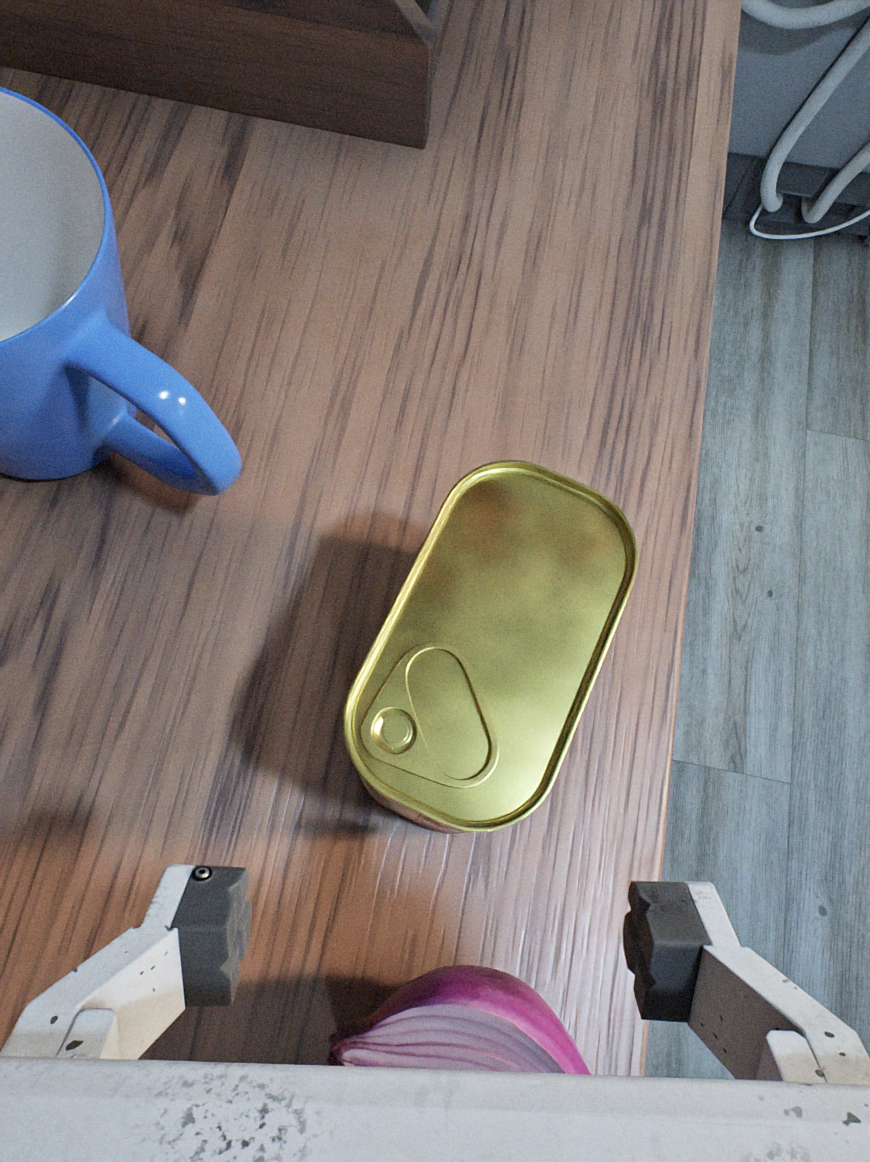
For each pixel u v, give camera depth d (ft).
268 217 1.207
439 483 1.085
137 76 1.237
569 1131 0.329
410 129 1.233
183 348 1.129
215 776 0.950
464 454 1.101
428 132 1.267
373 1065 0.744
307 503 1.065
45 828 0.921
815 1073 0.384
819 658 4.181
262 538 1.046
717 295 4.869
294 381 1.122
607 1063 0.878
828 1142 0.329
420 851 0.936
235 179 1.226
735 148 4.523
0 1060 0.353
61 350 0.773
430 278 1.189
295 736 0.969
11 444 0.905
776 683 4.126
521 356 1.155
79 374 0.836
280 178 1.231
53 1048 0.383
